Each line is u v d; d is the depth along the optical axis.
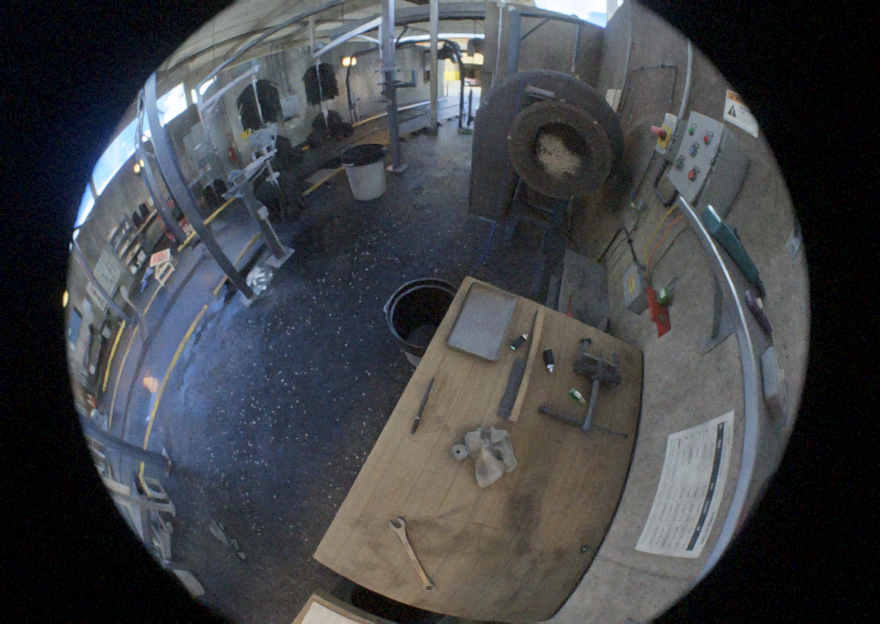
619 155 0.765
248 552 0.588
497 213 1.480
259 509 0.840
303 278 1.822
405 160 3.083
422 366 0.533
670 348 0.417
